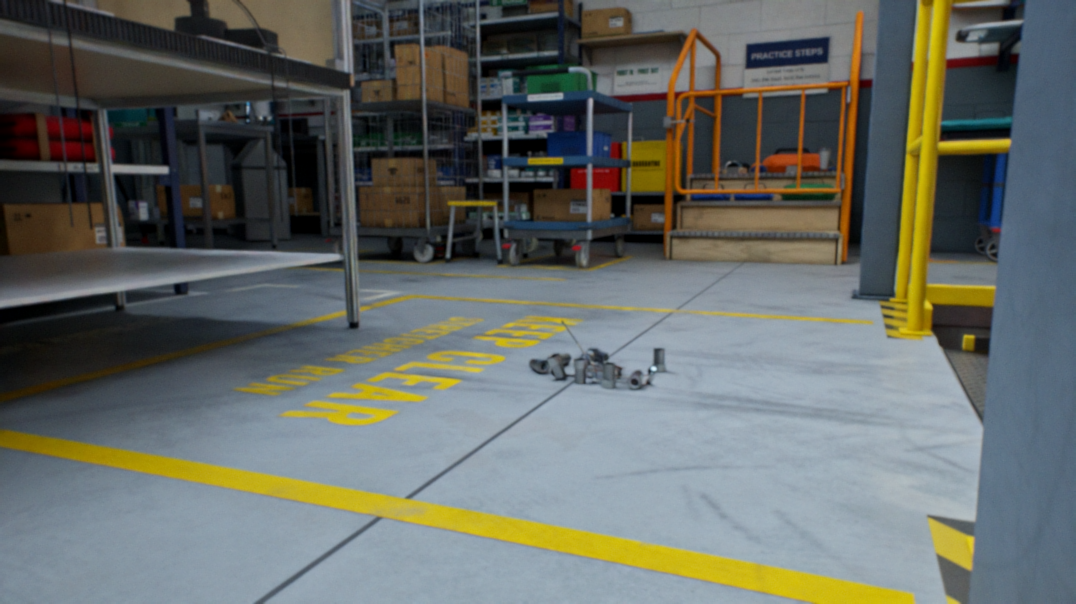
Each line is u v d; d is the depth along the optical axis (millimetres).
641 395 1535
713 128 5778
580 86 4002
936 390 1564
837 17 5393
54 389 1626
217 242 6197
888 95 2708
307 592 796
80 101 2507
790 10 5504
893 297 2786
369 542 905
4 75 2031
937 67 2032
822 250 4093
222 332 2257
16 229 2577
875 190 2769
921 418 1377
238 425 1362
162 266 1969
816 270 3812
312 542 907
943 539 907
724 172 5091
